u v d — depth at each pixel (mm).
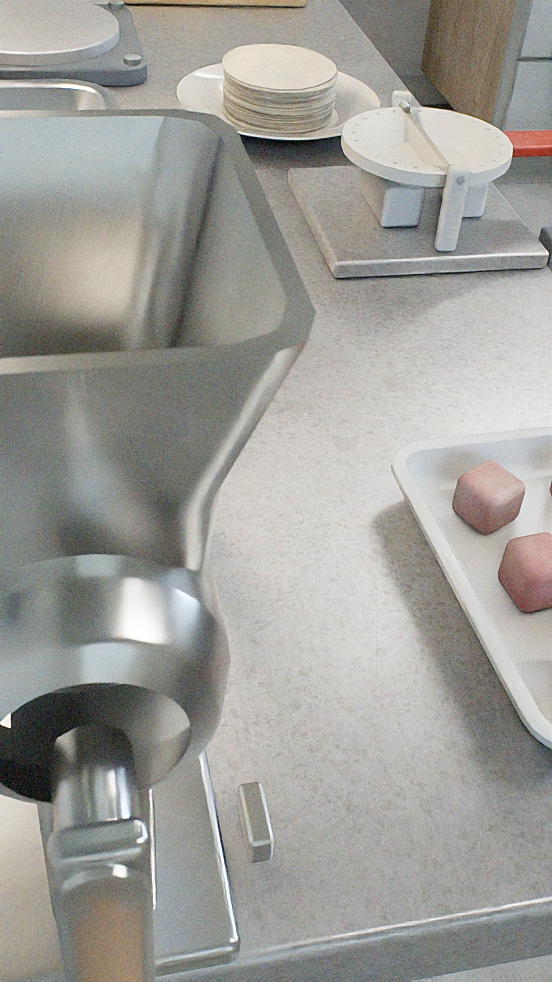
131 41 905
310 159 783
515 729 398
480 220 698
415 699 406
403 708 402
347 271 647
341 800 370
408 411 549
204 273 225
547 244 691
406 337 604
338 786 374
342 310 622
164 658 197
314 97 791
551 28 2542
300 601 441
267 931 332
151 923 197
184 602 205
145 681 196
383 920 337
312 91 783
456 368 583
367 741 389
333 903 341
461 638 431
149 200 237
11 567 200
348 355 586
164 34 972
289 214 712
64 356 158
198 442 178
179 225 237
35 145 227
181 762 216
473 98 2806
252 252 195
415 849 357
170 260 240
